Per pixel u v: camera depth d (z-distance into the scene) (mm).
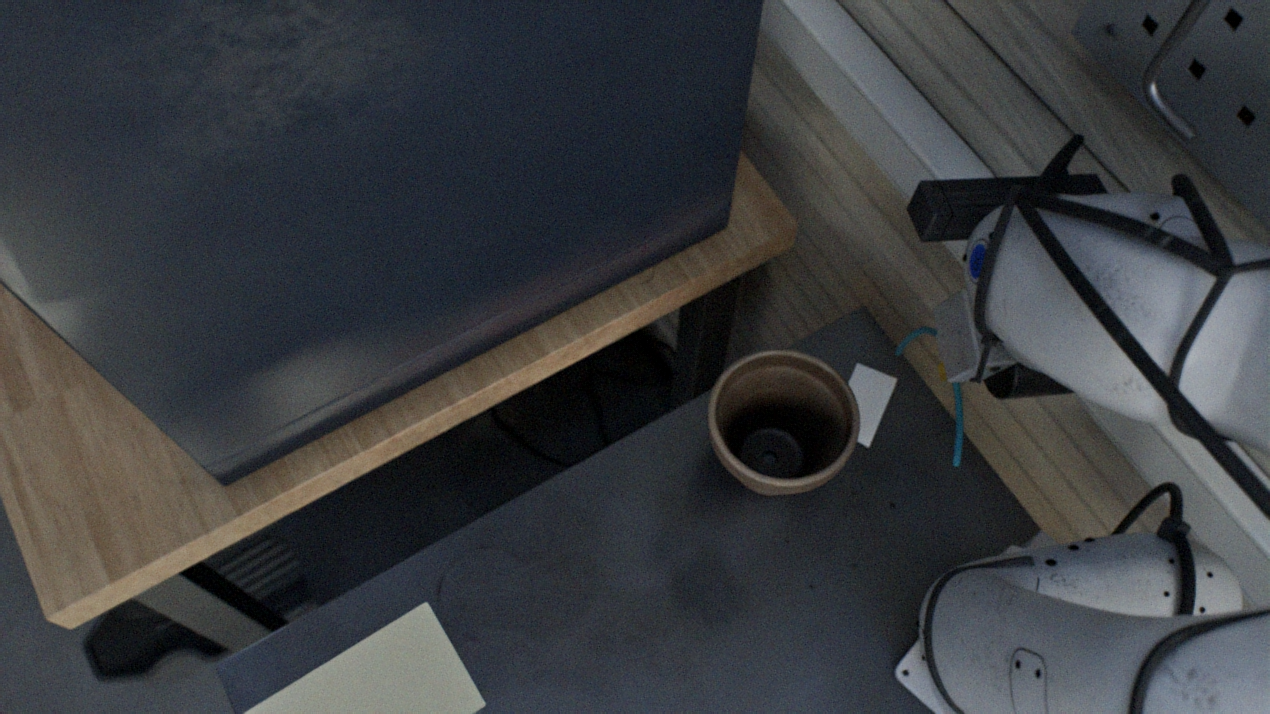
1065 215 475
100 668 1594
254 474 854
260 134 557
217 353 694
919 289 989
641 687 785
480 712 776
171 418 727
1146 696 352
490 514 841
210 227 594
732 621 806
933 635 532
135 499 844
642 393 1699
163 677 1659
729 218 963
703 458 863
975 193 624
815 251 1146
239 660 791
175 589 954
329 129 581
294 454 861
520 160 700
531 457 1651
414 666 790
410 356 835
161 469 855
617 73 680
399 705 777
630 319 931
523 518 840
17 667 1663
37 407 877
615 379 1701
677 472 858
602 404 1690
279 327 708
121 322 619
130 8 456
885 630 805
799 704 781
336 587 1561
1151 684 352
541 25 605
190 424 745
